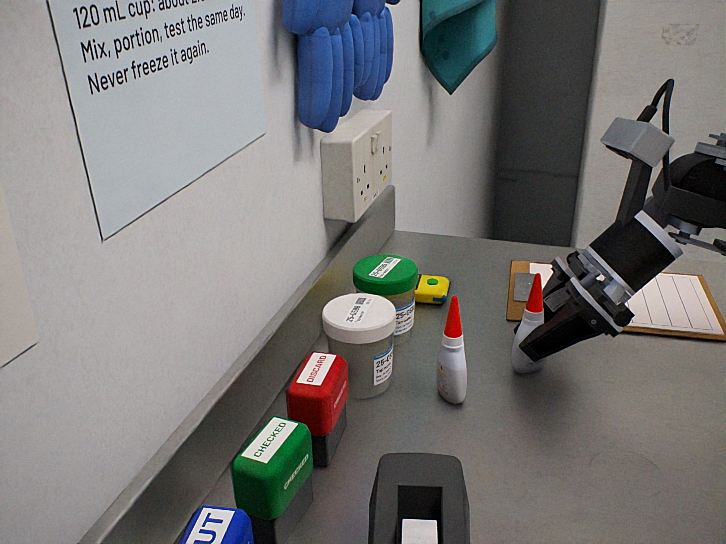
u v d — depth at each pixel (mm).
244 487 408
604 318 530
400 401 572
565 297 611
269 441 422
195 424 451
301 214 632
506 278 778
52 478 346
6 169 295
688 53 1357
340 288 714
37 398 329
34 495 335
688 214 537
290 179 598
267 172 551
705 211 534
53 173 322
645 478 484
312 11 511
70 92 325
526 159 2256
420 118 1071
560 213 2299
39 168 314
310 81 568
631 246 545
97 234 358
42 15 305
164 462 418
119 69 358
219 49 454
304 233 645
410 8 933
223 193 484
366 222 781
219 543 350
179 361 452
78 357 354
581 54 2070
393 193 886
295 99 589
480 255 837
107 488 392
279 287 602
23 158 304
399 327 640
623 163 1484
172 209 424
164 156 407
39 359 327
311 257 671
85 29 330
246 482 405
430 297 718
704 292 728
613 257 550
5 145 293
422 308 718
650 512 455
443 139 1281
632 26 1367
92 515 381
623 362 618
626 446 515
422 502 407
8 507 319
